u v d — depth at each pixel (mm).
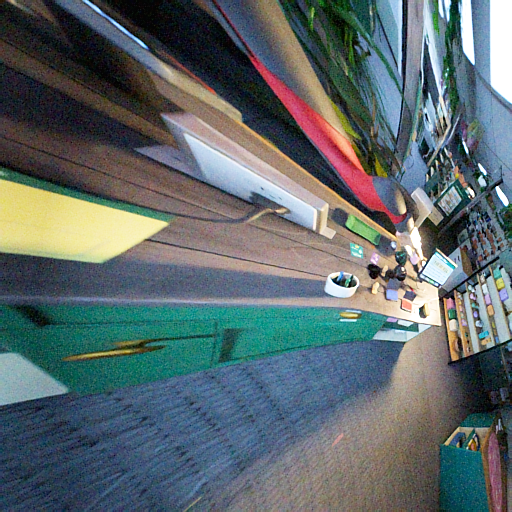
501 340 2174
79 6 388
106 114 435
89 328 427
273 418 758
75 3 387
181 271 383
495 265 4534
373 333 929
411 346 1681
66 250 359
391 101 3886
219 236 420
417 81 1490
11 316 383
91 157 404
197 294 378
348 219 618
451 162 3824
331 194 627
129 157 421
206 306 386
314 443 797
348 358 939
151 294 365
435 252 871
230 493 710
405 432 1122
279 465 752
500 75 1440
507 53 1289
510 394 2875
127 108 449
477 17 1854
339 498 833
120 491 661
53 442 653
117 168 410
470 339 2498
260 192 448
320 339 732
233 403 733
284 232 476
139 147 433
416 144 4833
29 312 384
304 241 492
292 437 771
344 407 871
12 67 416
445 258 965
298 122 302
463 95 3466
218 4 268
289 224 492
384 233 842
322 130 305
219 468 707
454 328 2466
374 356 1112
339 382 879
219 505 702
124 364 548
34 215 363
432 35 5885
